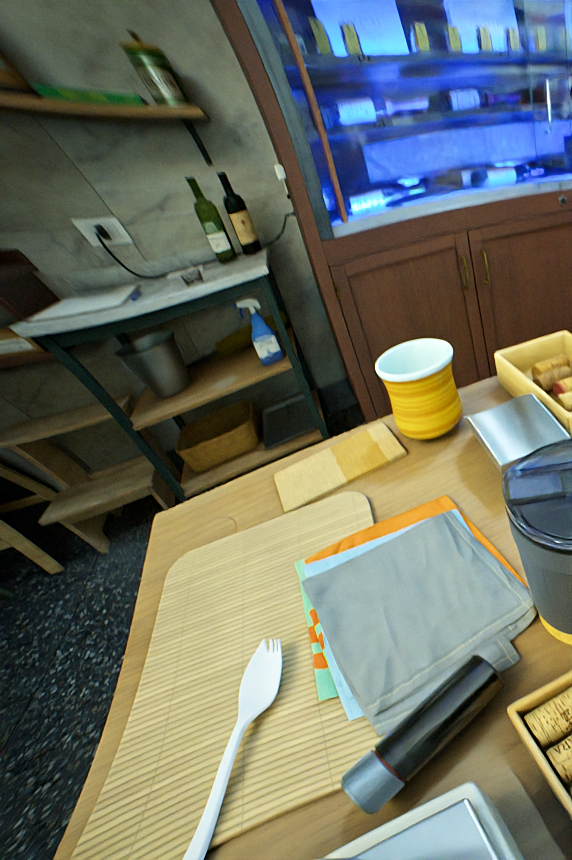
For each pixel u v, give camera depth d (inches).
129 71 47.52
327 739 9.99
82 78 46.42
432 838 6.66
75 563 60.64
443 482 17.30
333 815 8.78
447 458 18.36
